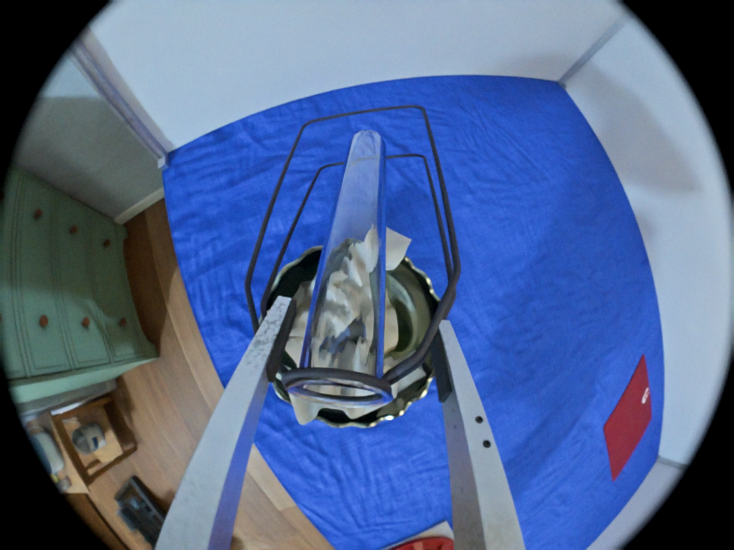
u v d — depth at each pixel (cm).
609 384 48.9
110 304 78.6
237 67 31.4
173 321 107.3
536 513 40.7
